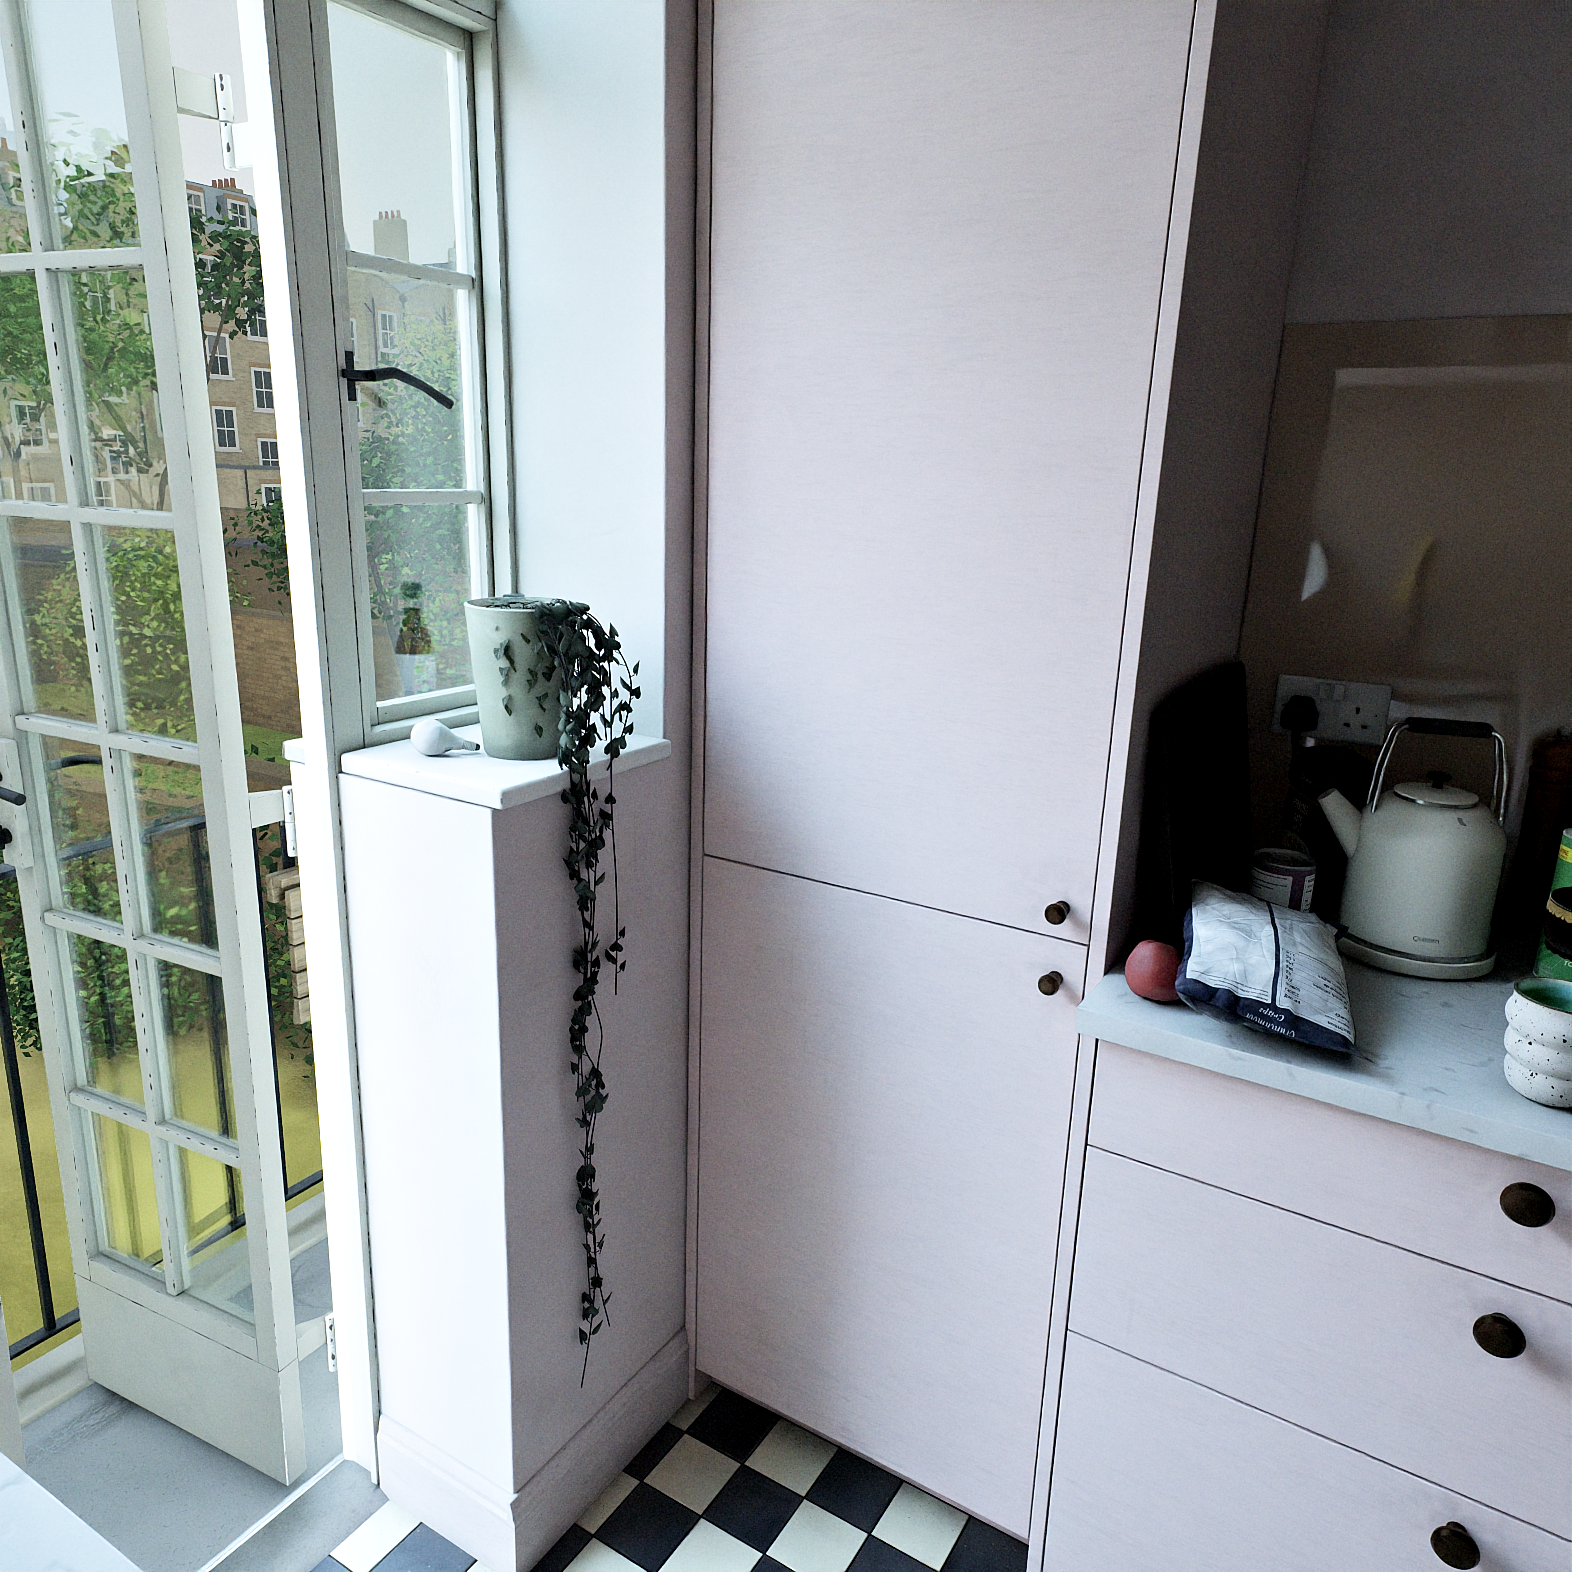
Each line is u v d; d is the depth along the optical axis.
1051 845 1.391
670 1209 1.807
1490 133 1.470
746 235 1.432
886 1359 1.691
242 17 1.271
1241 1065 1.220
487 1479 1.612
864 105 1.322
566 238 1.502
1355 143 1.543
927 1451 1.687
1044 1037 1.449
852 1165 1.650
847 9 1.310
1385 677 1.649
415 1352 1.643
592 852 1.492
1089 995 1.334
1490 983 1.404
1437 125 1.496
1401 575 1.613
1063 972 1.418
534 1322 1.564
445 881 1.403
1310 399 1.625
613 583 1.581
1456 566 1.577
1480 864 1.376
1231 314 1.374
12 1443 1.273
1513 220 1.476
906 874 1.503
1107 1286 1.383
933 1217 1.595
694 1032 1.752
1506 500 1.534
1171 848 1.381
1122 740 1.318
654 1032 1.689
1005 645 1.368
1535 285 1.477
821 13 1.327
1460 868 1.374
